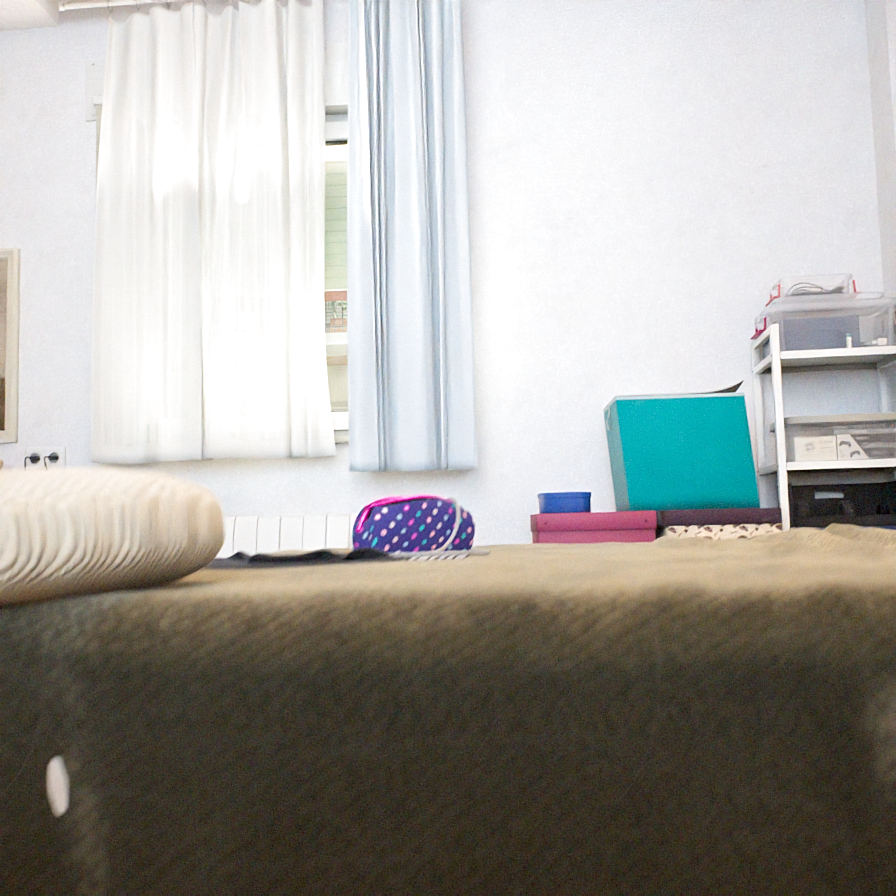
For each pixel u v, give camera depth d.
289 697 0.594
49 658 0.618
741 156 3.162
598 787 0.572
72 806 0.615
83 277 3.324
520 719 0.581
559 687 0.578
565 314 3.169
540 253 3.193
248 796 0.594
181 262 3.153
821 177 3.134
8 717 0.617
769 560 1.025
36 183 3.368
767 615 0.595
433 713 0.585
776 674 0.573
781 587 0.624
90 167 3.356
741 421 2.670
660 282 3.150
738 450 2.662
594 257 3.176
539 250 3.194
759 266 3.127
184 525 0.703
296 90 3.162
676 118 3.191
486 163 3.234
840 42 3.165
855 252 3.104
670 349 3.129
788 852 0.569
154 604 0.644
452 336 2.999
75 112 3.378
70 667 0.613
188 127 3.186
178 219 3.170
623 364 3.139
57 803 0.617
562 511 2.702
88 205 3.345
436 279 2.992
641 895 0.567
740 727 0.575
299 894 0.584
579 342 3.157
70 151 3.367
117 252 3.183
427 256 2.976
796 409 3.079
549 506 2.722
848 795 0.561
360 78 3.056
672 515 2.622
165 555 0.691
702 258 3.145
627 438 2.689
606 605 0.611
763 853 0.569
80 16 3.407
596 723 0.575
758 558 1.063
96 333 3.144
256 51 3.210
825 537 1.219
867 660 0.566
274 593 0.655
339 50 3.300
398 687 0.588
